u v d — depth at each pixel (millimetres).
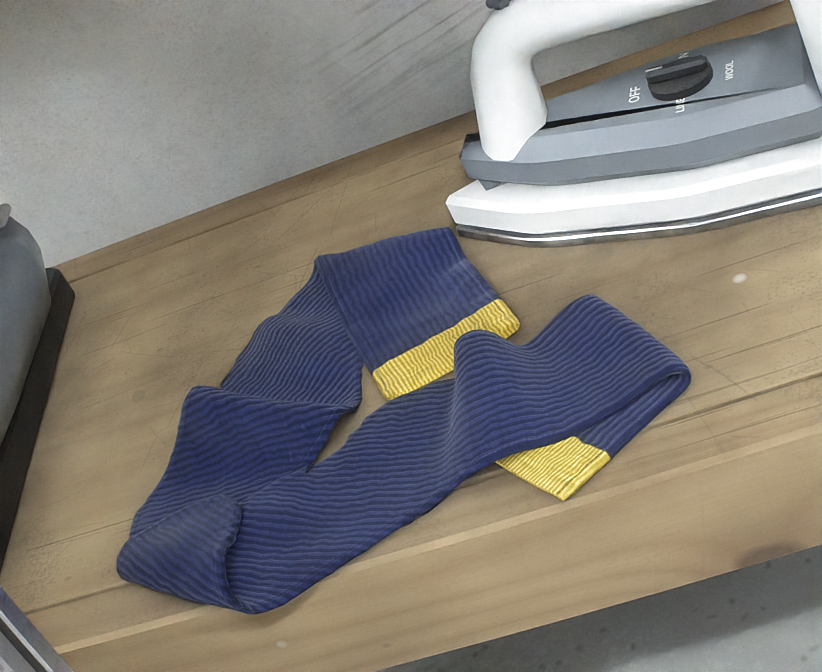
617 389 769
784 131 822
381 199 1041
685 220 866
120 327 1052
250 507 815
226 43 1146
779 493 731
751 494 731
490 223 932
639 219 873
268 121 1186
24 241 1033
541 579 767
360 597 776
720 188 842
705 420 742
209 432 854
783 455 716
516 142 890
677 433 743
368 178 1072
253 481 844
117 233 1249
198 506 834
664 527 745
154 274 1092
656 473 728
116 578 834
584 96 900
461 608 780
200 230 1117
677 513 739
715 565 760
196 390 856
